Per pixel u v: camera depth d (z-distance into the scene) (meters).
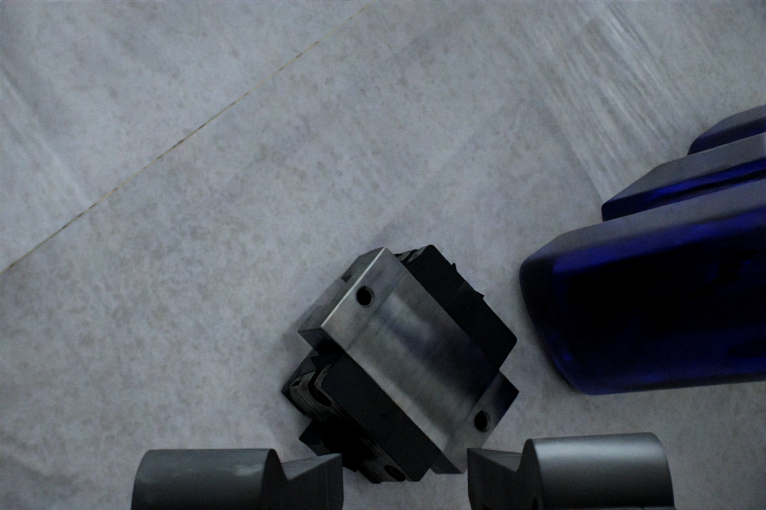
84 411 0.339
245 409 0.364
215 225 0.367
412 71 0.413
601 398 0.435
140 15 0.365
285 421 0.370
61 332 0.338
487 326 0.383
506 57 0.436
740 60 0.499
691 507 0.450
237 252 0.370
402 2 0.413
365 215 0.396
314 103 0.390
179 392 0.354
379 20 0.407
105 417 0.342
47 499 0.330
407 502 0.388
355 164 0.396
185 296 0.359
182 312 0.358
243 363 0.366
